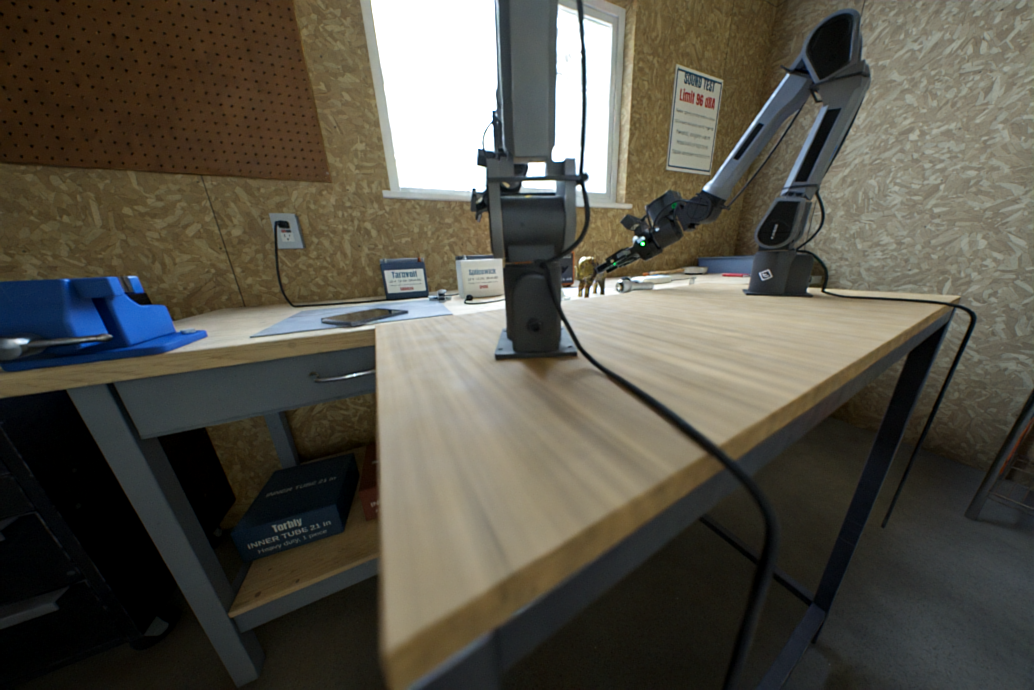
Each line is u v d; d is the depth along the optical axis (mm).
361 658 731
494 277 968
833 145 455
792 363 223
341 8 888
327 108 932
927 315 353
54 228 762
